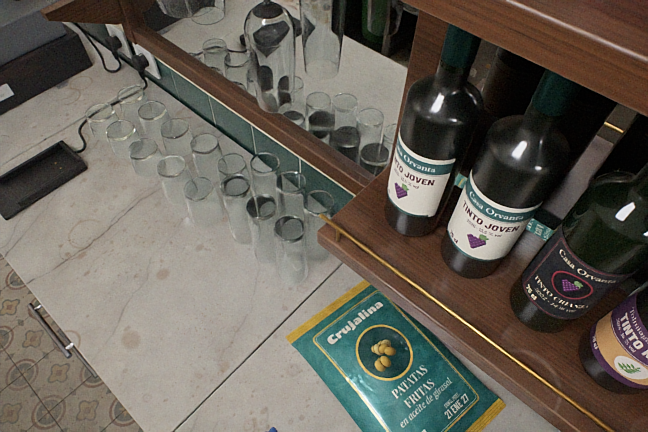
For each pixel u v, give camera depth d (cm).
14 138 113.1
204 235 97.3
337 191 94.4
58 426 161.9
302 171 99.6
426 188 49.8
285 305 88.3
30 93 120.3
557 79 33.8
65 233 97.1
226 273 92.1
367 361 75.2
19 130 114.8
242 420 76.2
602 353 45.1
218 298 88.9
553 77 34.0
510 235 46.6
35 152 110.5
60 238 96.4
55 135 113.8
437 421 70.8
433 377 73.9
